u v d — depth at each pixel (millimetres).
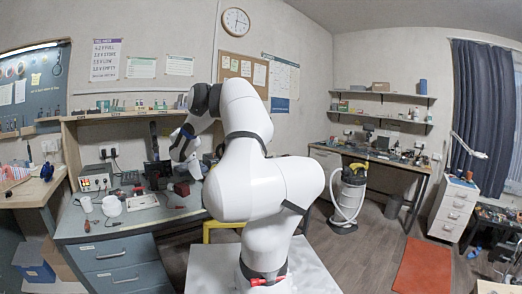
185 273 1020
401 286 707
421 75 1484
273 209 281
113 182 819
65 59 581
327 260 1198
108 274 420
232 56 1399
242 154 296
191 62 1197
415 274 754
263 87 1674
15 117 354
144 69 988
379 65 1934
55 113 585
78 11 536
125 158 1002
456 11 630
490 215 495
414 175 1671
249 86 422
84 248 364
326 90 2462
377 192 2052
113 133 926
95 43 710
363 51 2078
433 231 1035
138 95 1000
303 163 329
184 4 1035
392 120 1906
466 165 1014
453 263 617
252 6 1419
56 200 636
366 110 2198
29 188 302
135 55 923
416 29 1364
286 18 1725
